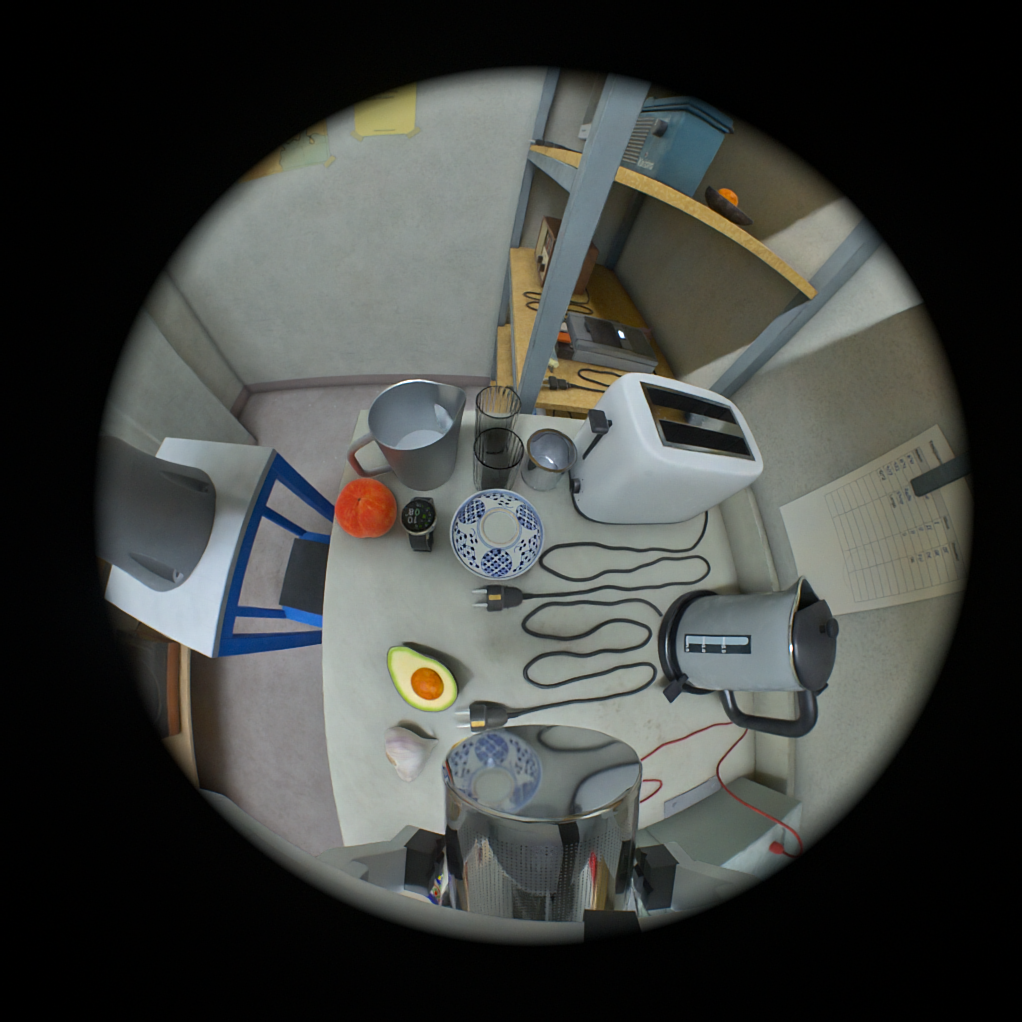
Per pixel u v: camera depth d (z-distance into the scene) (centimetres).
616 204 70.9
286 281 77.6
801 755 26.1
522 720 31.2
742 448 34.2
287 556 104.7
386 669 30.1
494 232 81.6
